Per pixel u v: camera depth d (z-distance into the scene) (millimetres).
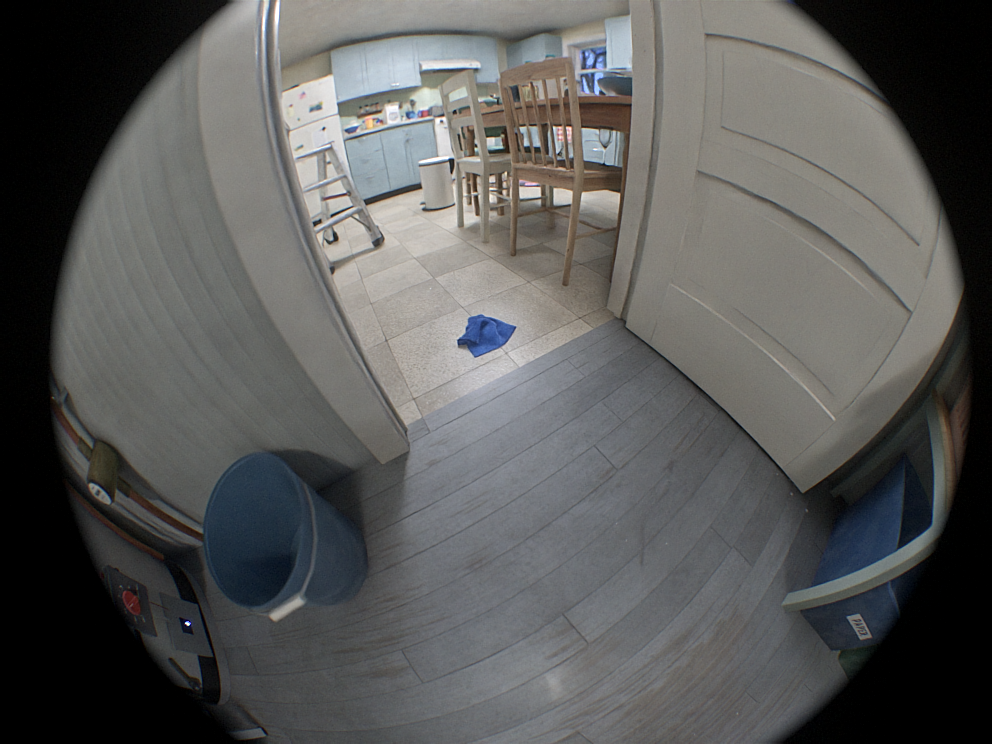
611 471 588
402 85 2003
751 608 298
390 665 299
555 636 357
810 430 403
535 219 1733
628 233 760
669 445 616
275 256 255
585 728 194
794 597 246
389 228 1855
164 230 125
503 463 619
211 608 241
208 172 136
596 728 190
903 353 137
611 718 204
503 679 296
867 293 204
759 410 542
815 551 318
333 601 337
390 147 2326
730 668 210
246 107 112
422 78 2214
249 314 281
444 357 860
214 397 292
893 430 206
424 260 1363
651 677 259
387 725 183
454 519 531
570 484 575
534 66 568
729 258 490
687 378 756
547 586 430
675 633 318
